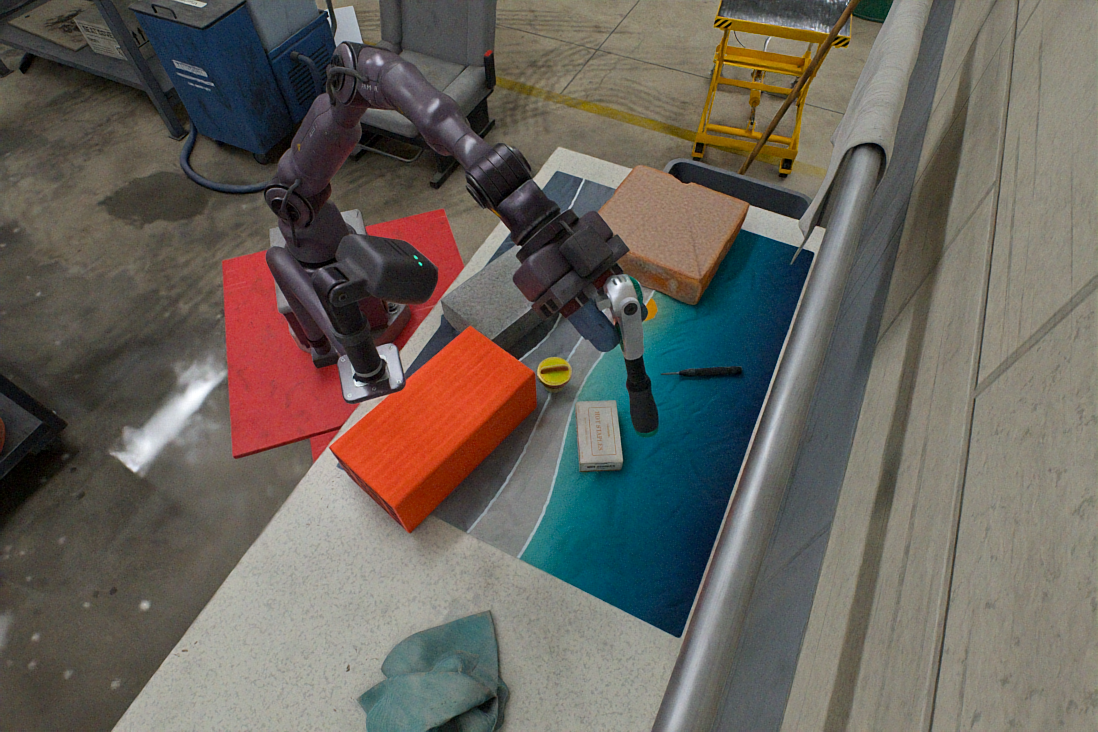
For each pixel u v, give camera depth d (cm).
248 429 109.0
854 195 40.6
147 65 250.7
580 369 96.6
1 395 181.8
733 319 101.9
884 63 49.4
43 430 173.3
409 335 120.4
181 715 70.2
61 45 285.0
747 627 65.1
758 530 28.0
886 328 58.0
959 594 26.0
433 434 79.3
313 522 83.1
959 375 35.8
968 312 38.4
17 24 296.4
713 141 252.2
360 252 51.7
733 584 26.7
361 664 73.3
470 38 241.3
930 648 26.6
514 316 95.5
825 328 34.6
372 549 81.0
